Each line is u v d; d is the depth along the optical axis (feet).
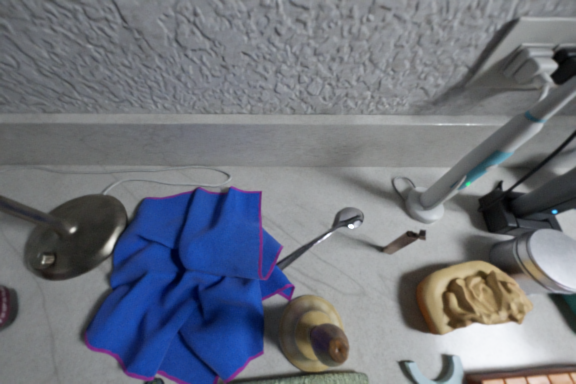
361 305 0.909
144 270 0.900
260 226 1.033
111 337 0.820
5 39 0.738
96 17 0.681
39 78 0.861
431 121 0.980
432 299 0.829
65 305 0.910
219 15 0.674
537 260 0.816
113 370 0.804
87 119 0.986
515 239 0.922
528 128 0.614
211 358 0.764
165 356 0.821
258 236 0.978
